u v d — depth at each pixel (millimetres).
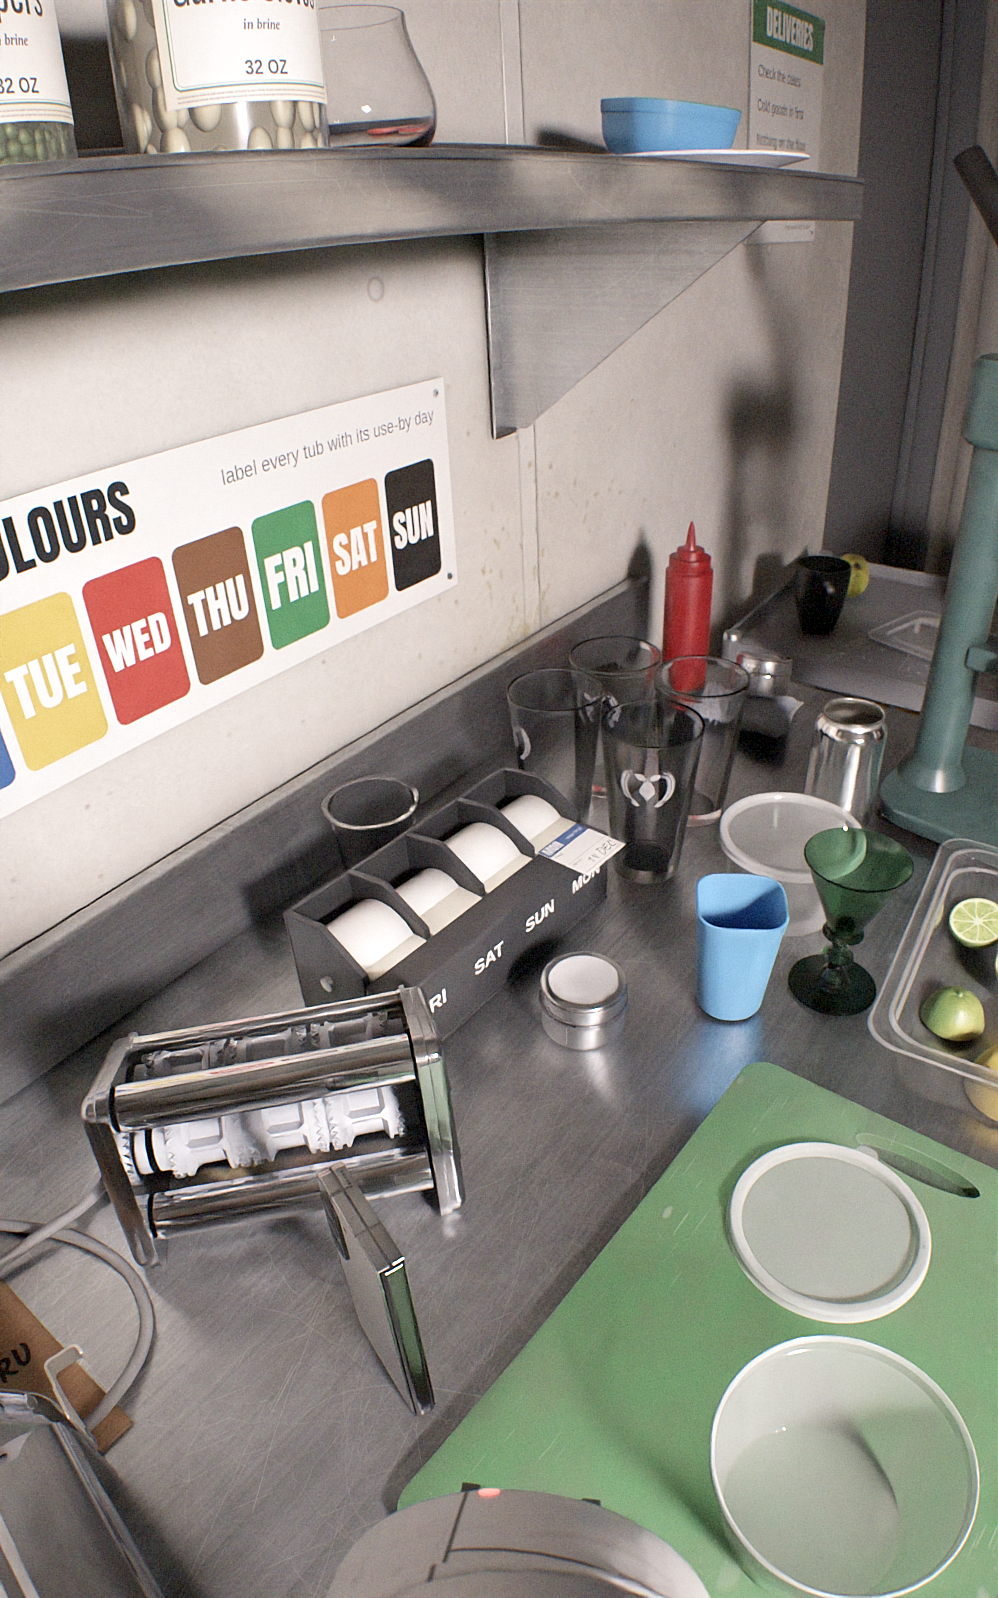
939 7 1800
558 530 1054
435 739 951
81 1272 551
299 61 356
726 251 697
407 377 795
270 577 744
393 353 773
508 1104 648
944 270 2141
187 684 712
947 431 2364
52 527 584
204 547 684
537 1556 144
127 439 610
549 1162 606
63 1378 490
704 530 1354
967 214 2051
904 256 2036
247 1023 585
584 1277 526
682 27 930
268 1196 552
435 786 976
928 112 1913
